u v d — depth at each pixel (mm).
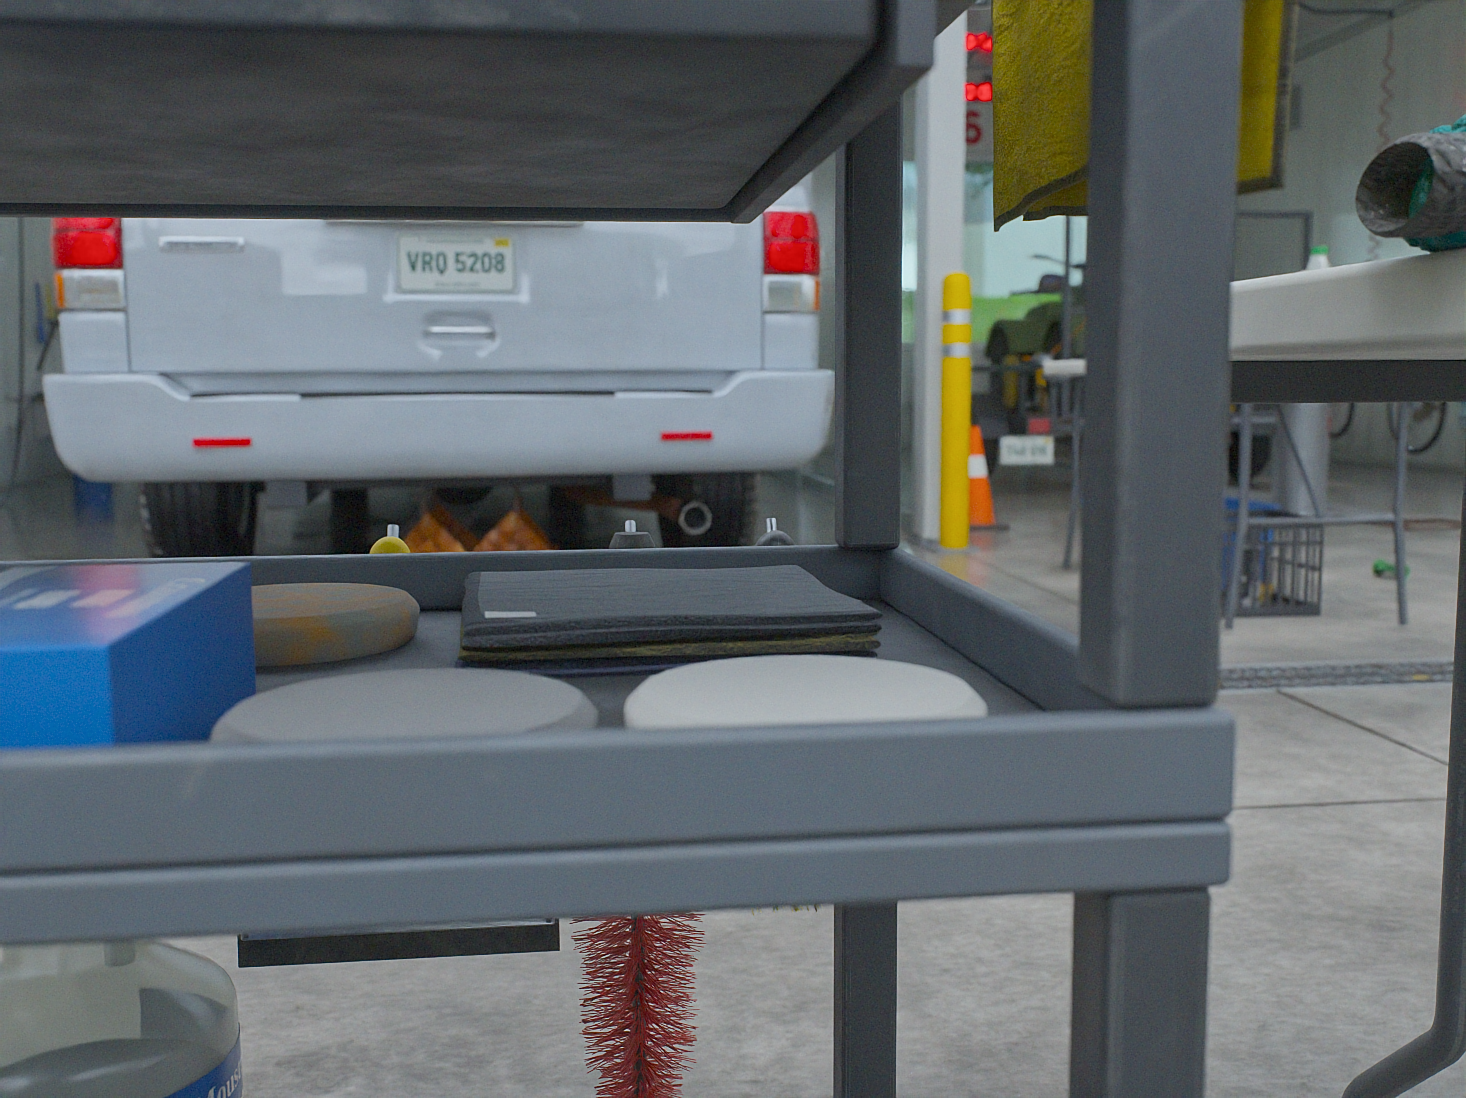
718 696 517
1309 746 2639
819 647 677
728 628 670
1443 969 944
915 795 430
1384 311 680
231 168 671
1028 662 606
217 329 3605
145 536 4410
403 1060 1435
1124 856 441
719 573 830
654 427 3752
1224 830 444
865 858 431
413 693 525
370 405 3590
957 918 1803
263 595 769
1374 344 691
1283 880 1932
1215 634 441
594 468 3771
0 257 9437
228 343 3613
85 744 434
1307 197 12234
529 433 3678
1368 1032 1483
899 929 1768
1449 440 10338
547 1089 1374
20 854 401
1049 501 7895
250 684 623
